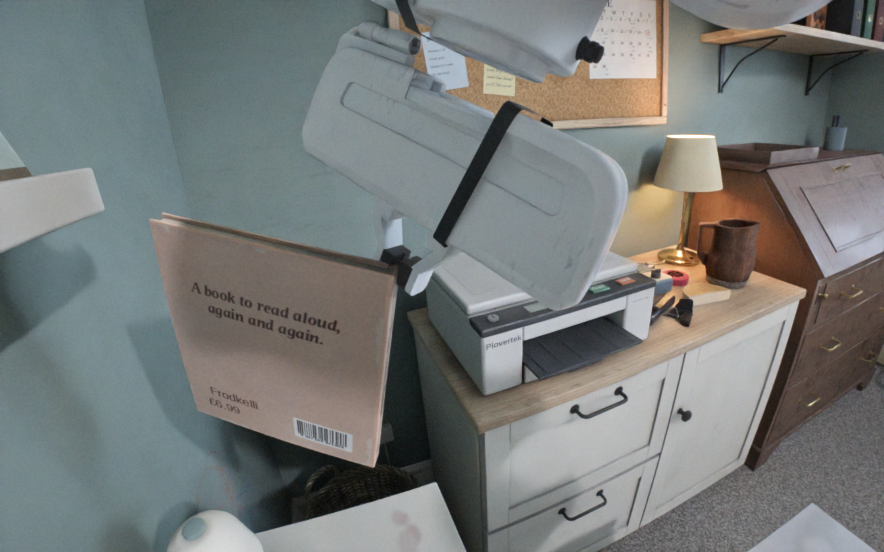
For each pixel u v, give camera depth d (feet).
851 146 4.482
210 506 1.861
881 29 3.423
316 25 2.538
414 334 3.477
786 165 3.326
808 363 3.420
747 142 4.282
